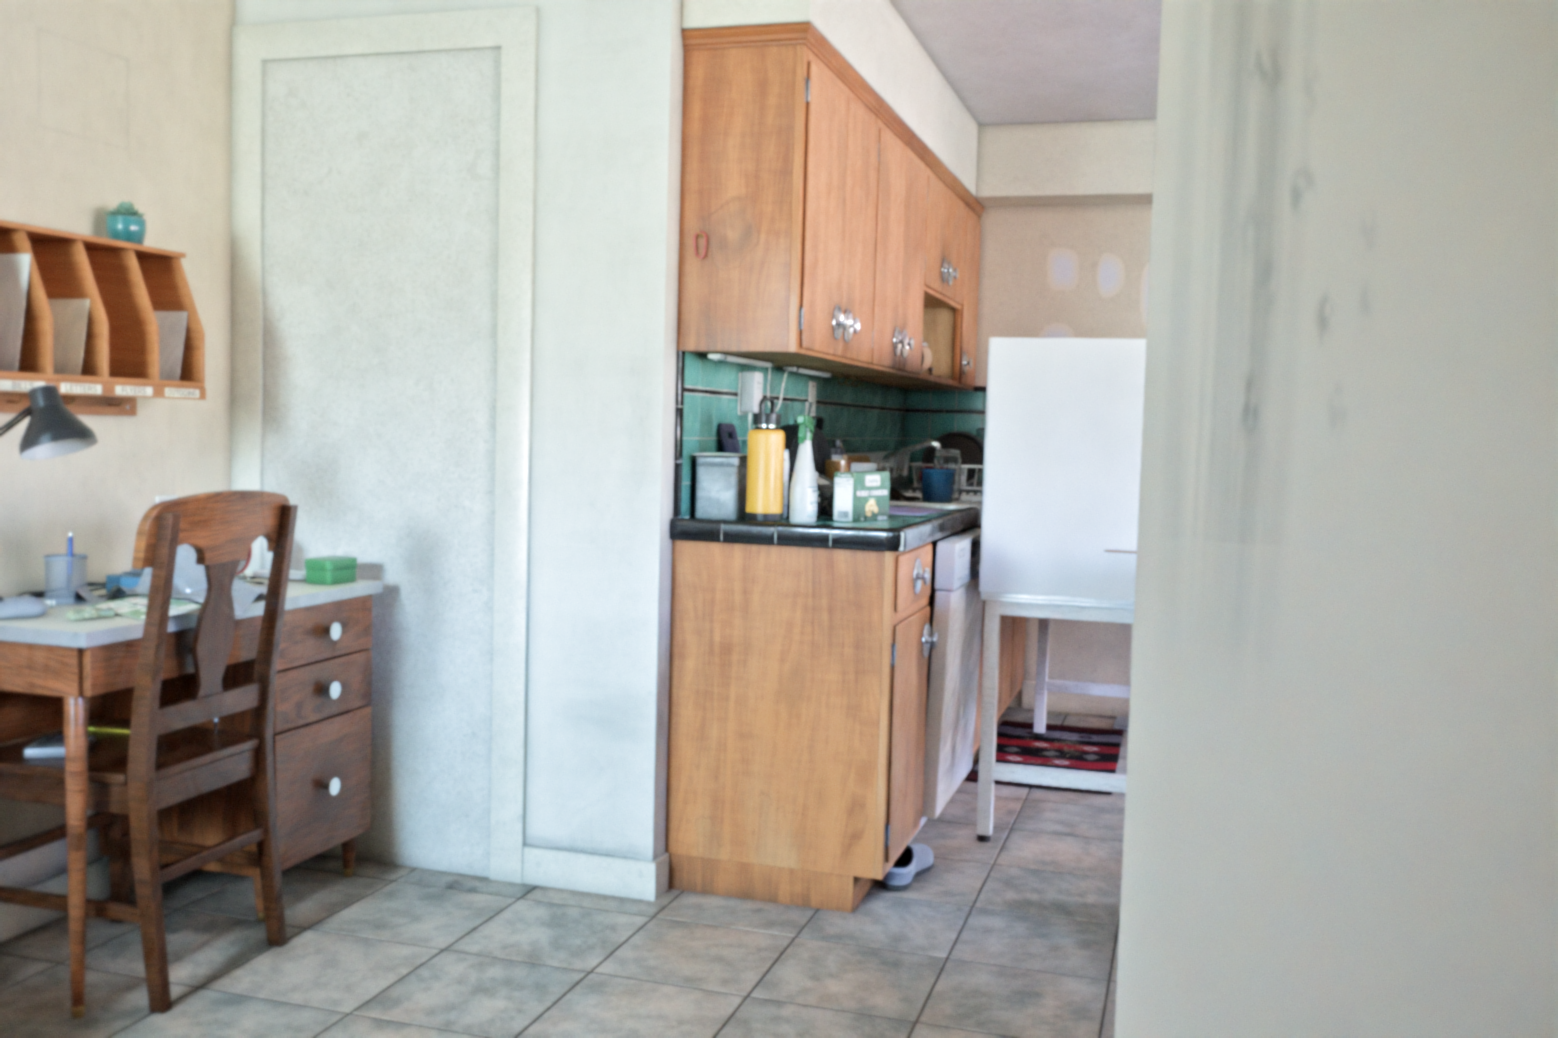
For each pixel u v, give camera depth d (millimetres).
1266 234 643
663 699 3344
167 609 2581
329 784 3214
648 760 3311
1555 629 617
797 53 3190
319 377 3510
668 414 3288
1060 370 3716
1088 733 5288
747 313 3260
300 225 3501
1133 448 3672
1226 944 666
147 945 2616
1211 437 655
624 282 3260
